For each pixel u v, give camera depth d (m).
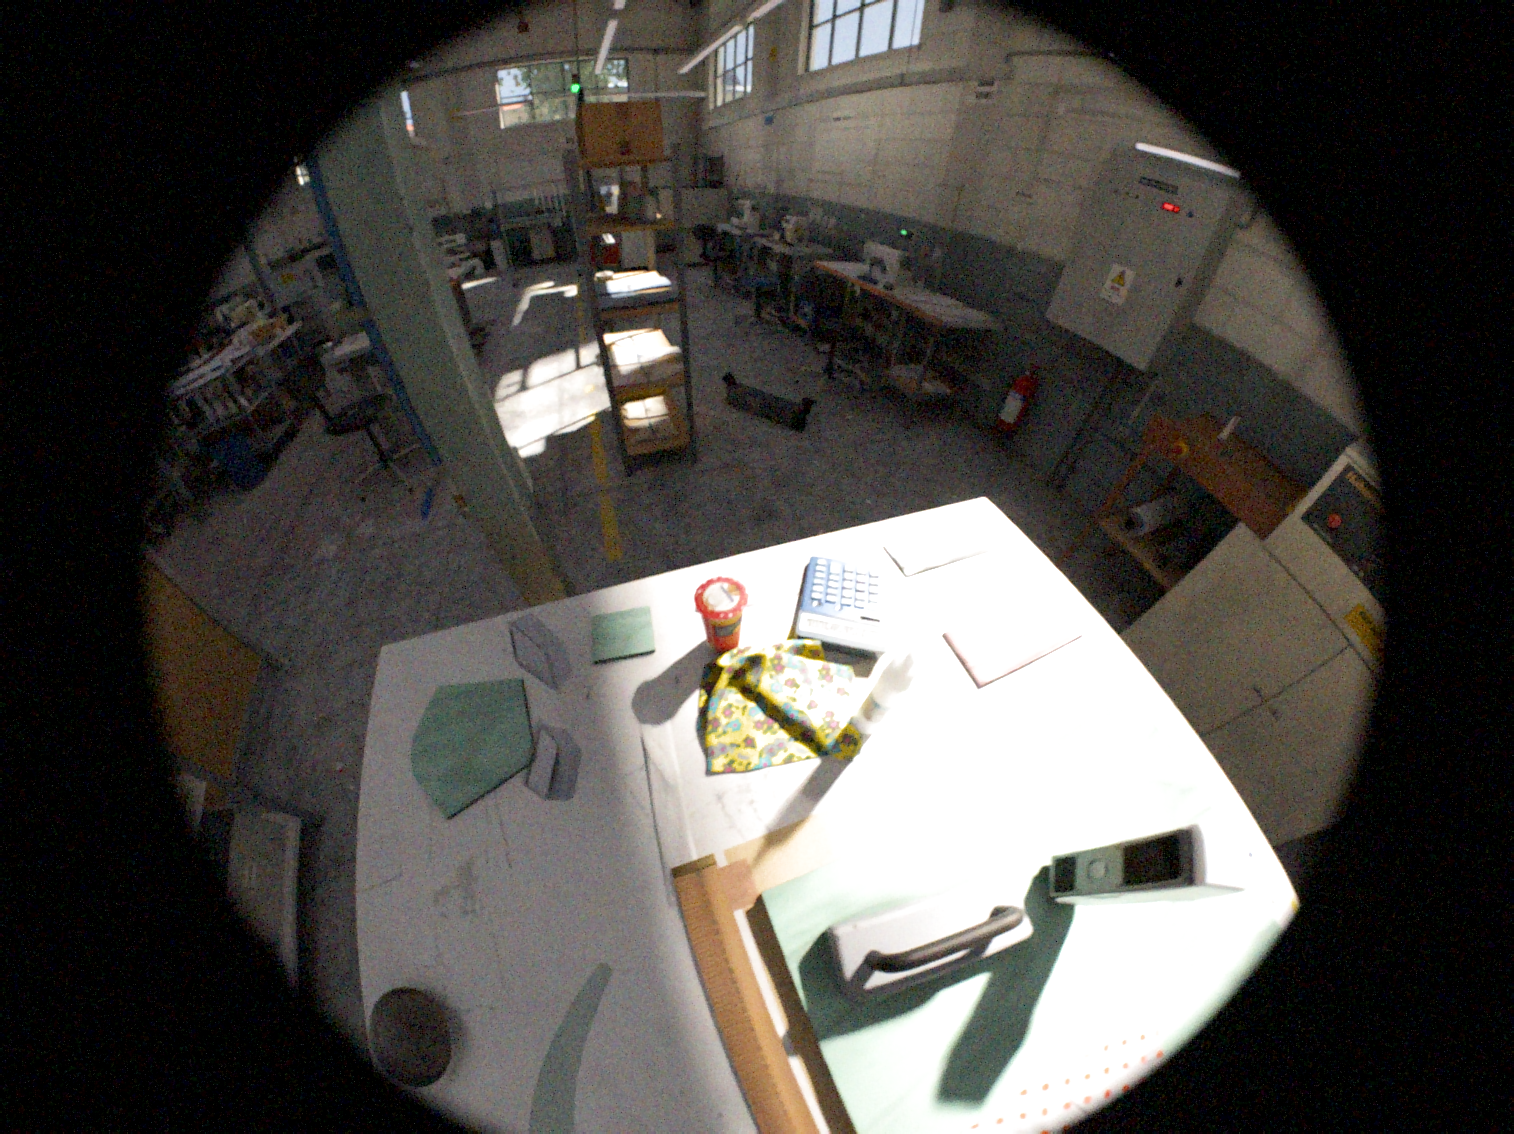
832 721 0.496
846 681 0.552
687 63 3.297
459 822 0.406
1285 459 1.163
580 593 1.687
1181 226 1.111
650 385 1.905
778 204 4.511
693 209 5.398
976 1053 0.271
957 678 0.568
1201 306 1.300
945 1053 0.274
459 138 4.788
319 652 1.392
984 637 0.605
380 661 0.528
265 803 0.786
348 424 1.692
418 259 0.320
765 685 0.524
